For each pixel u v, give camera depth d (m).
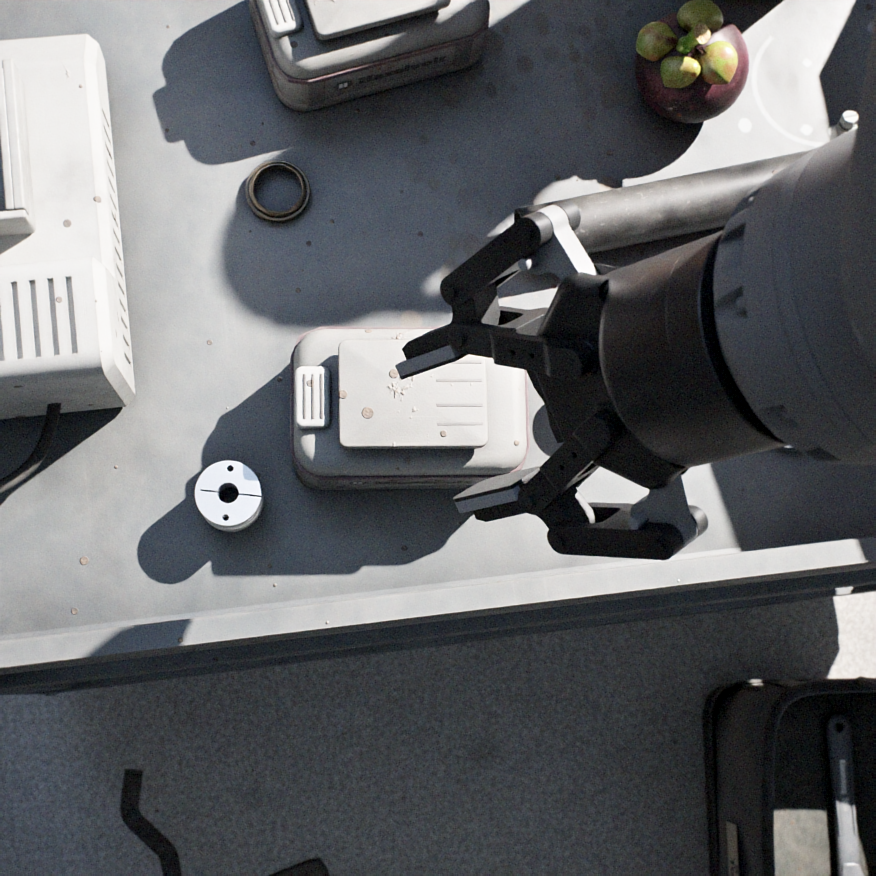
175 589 0.725
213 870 1.467
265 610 0.682
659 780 1.519
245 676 1.503
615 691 1.531
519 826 1.499
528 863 1.494
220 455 0.738
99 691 1.489
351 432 0.681
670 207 0.748
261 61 0.777
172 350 0.746
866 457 0.436
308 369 0.692
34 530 0.724
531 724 1.518
